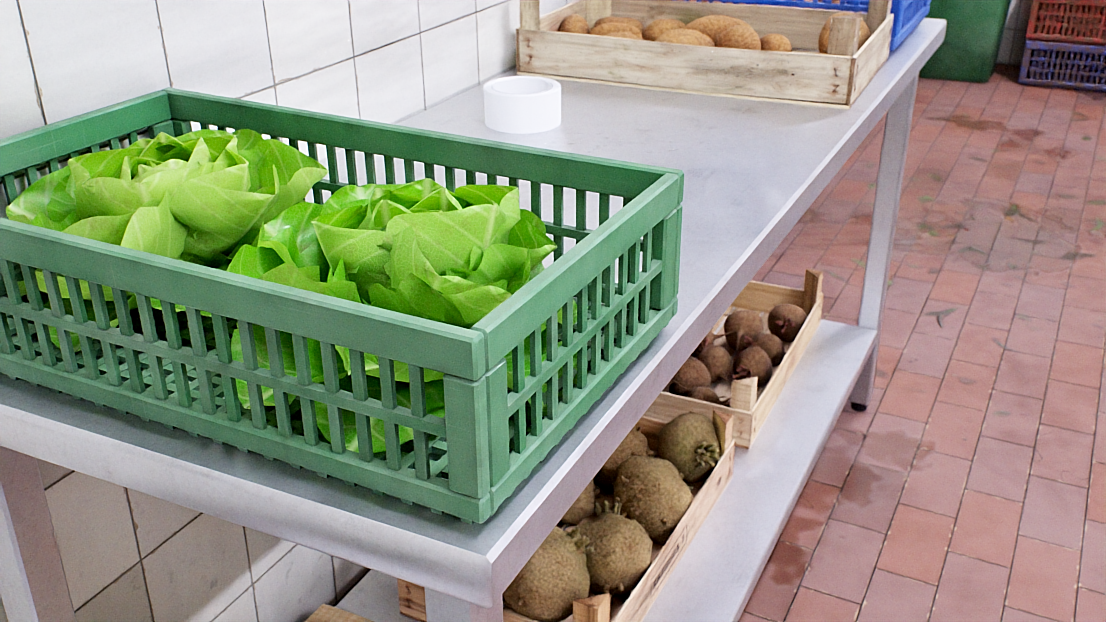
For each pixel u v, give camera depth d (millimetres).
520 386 682
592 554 1420
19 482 938
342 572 1571
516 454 701
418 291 735
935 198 3413
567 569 1345
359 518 694
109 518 1147
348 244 776
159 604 1242
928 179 3567
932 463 2135
